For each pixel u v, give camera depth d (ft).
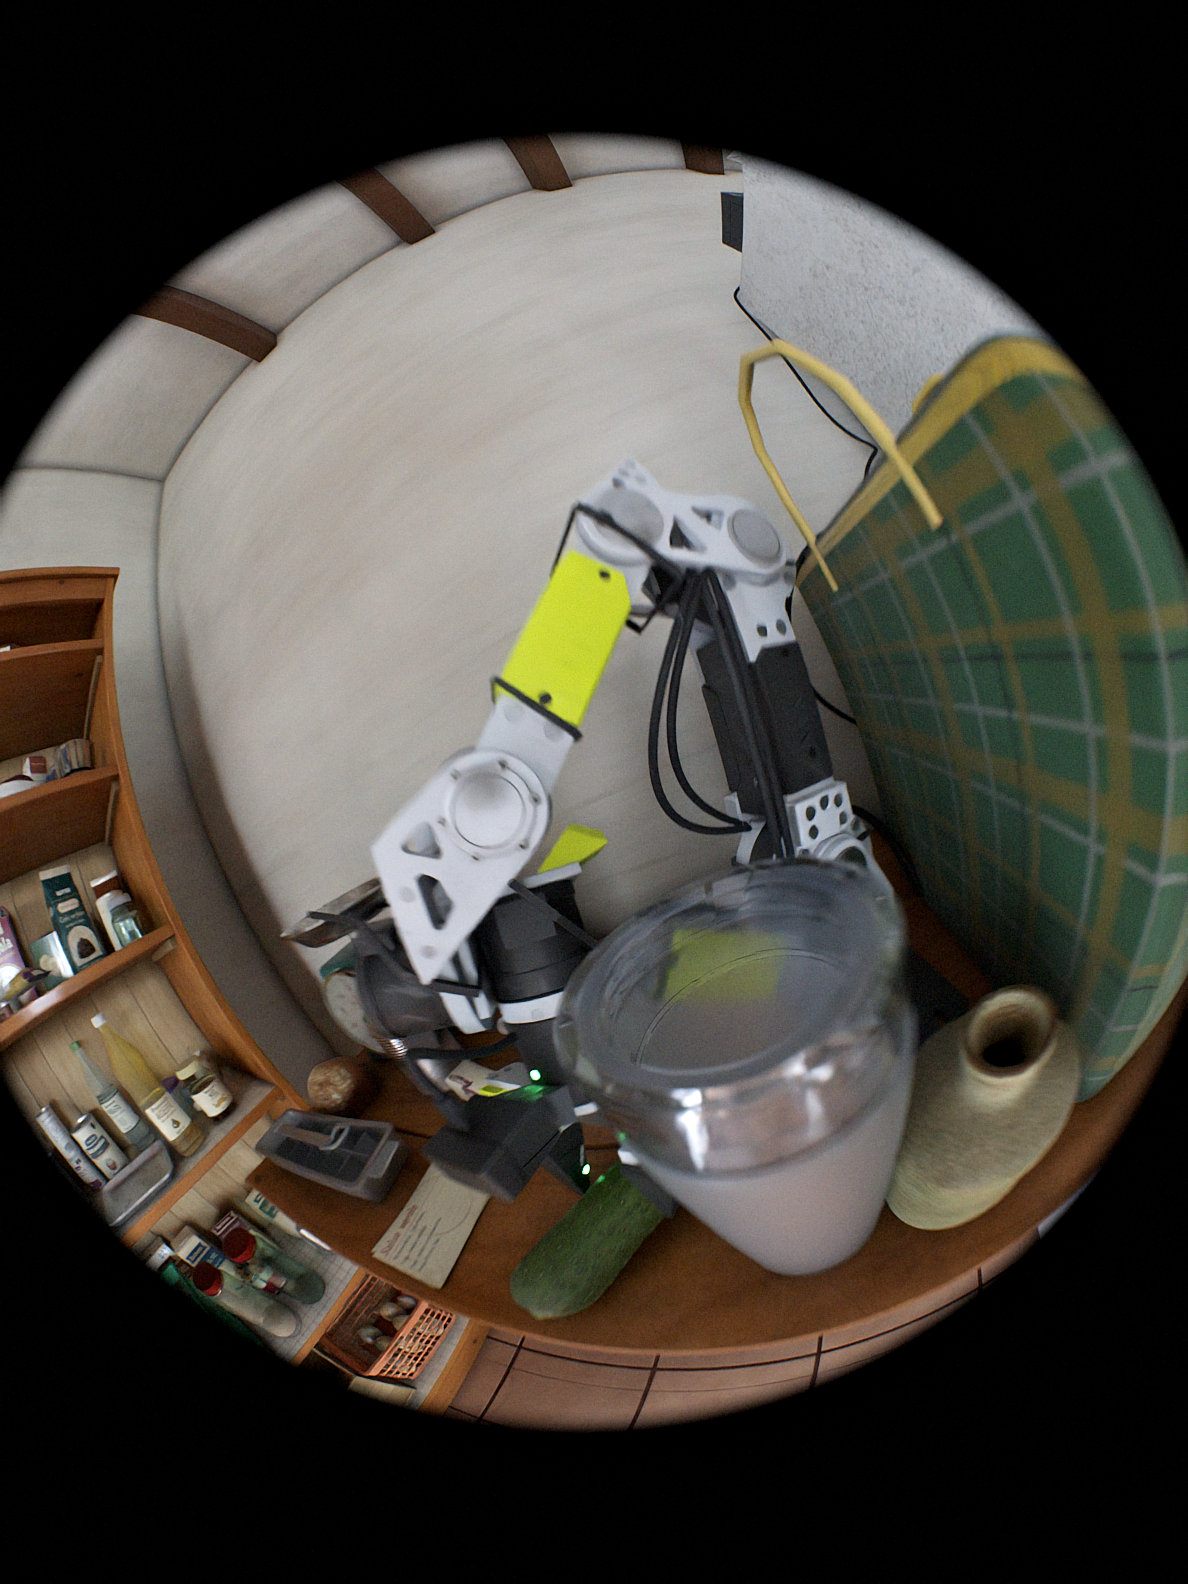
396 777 1.931
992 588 0.257
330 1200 0.561
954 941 0.666
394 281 1.142
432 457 1.533
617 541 0.525
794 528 1.292
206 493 1.941
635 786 1.674
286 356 1.476
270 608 1.937
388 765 1.928
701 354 1.126
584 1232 0.367
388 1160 0.657
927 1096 0.230
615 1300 0.256
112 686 1.187
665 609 0.774
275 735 2.106
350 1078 1.074
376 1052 1.331
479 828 0.490
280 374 1.536
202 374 1.155
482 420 1.439
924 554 0.362
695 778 1.612
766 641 0.620
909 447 0.249
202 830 2.581
